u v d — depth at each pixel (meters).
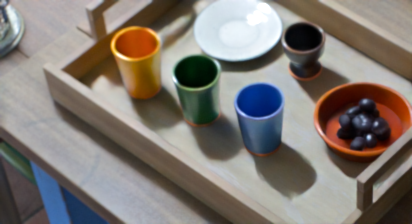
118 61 1.369
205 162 1.355
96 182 1.351
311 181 1.335
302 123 1.388
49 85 1.408
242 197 1.263
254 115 1.360
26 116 1.415
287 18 1.495
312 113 1.397
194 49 1.466
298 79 1.429
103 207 1.332
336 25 1.454
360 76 1.432
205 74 1.376
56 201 1.551
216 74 1.361
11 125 1.407
